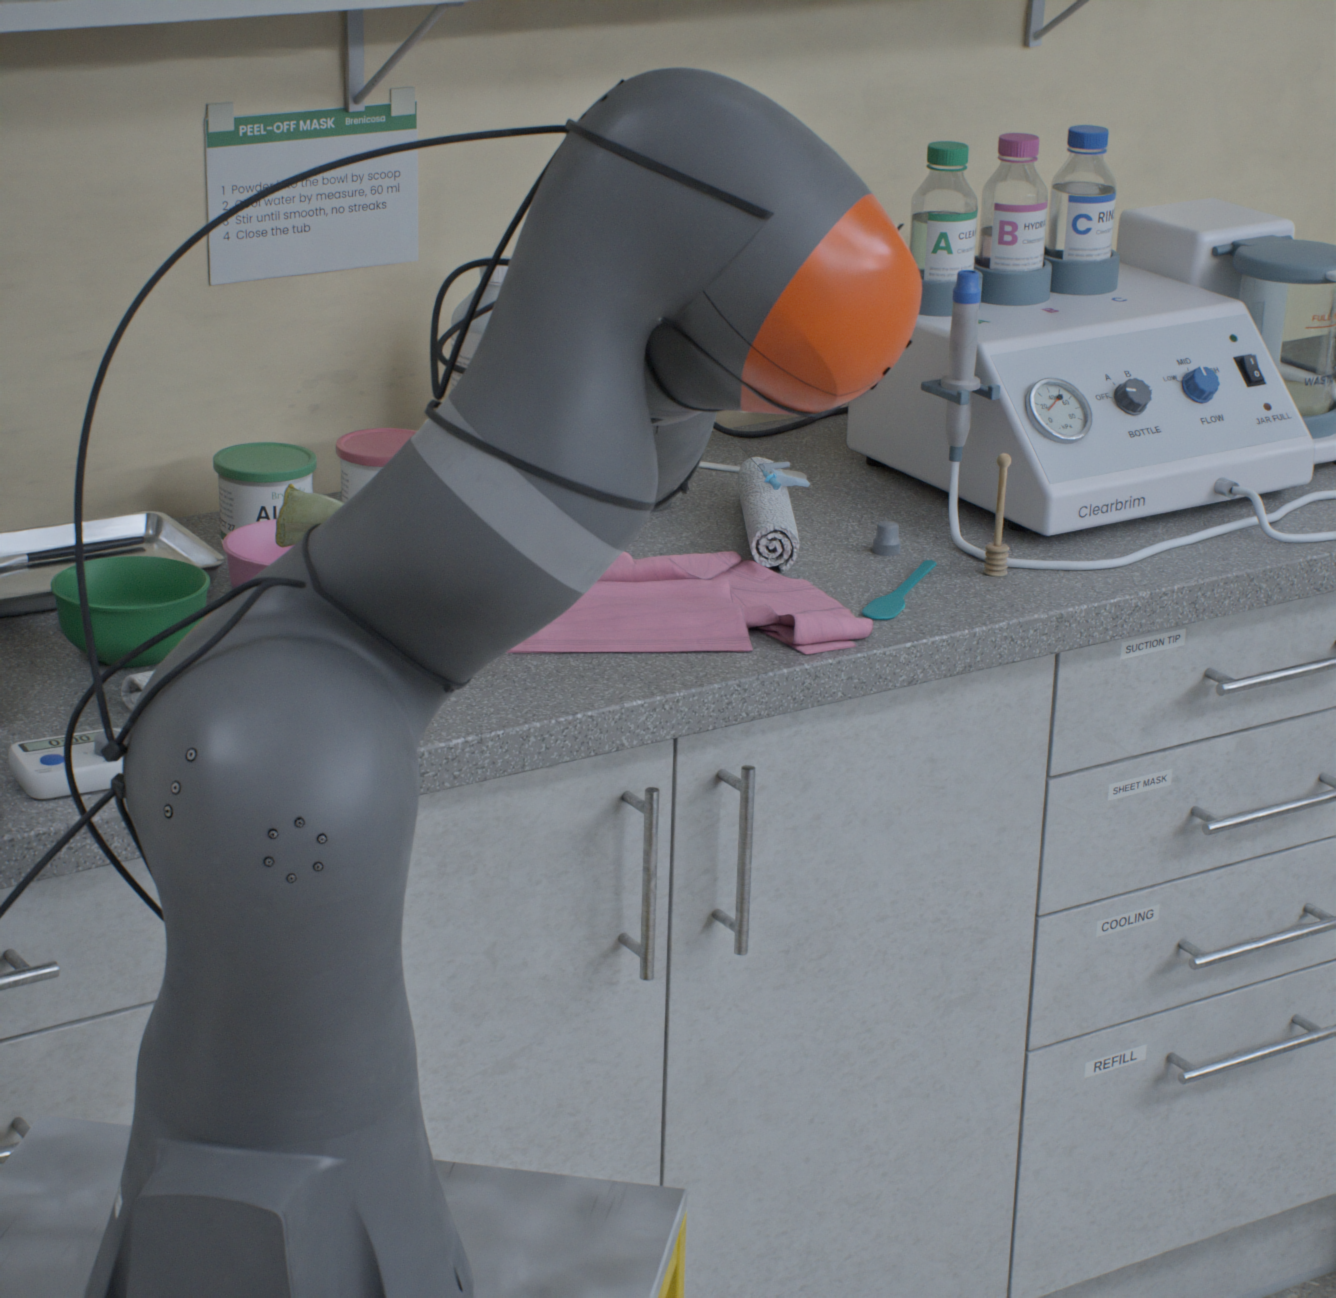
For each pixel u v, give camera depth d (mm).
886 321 1735
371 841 1741
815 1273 2790
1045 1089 2878
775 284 1706
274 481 2678
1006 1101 2854
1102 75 3245
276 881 1722
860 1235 2806
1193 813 2859
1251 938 2967
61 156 2646
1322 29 3393
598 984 2539
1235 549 2793
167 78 2676
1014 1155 2884
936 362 2859
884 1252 2830
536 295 1725
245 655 1768
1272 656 2854
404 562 1754
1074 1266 2981
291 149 2758
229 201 2742
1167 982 2922
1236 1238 3207
